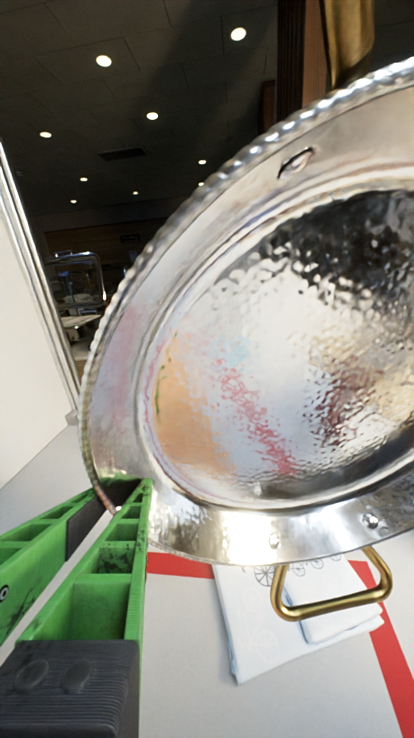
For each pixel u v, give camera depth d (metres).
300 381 0.138
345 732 0.243
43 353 0.711
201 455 0.160
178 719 0.260
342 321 0.121
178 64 1.751
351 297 0.115
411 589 0.342
